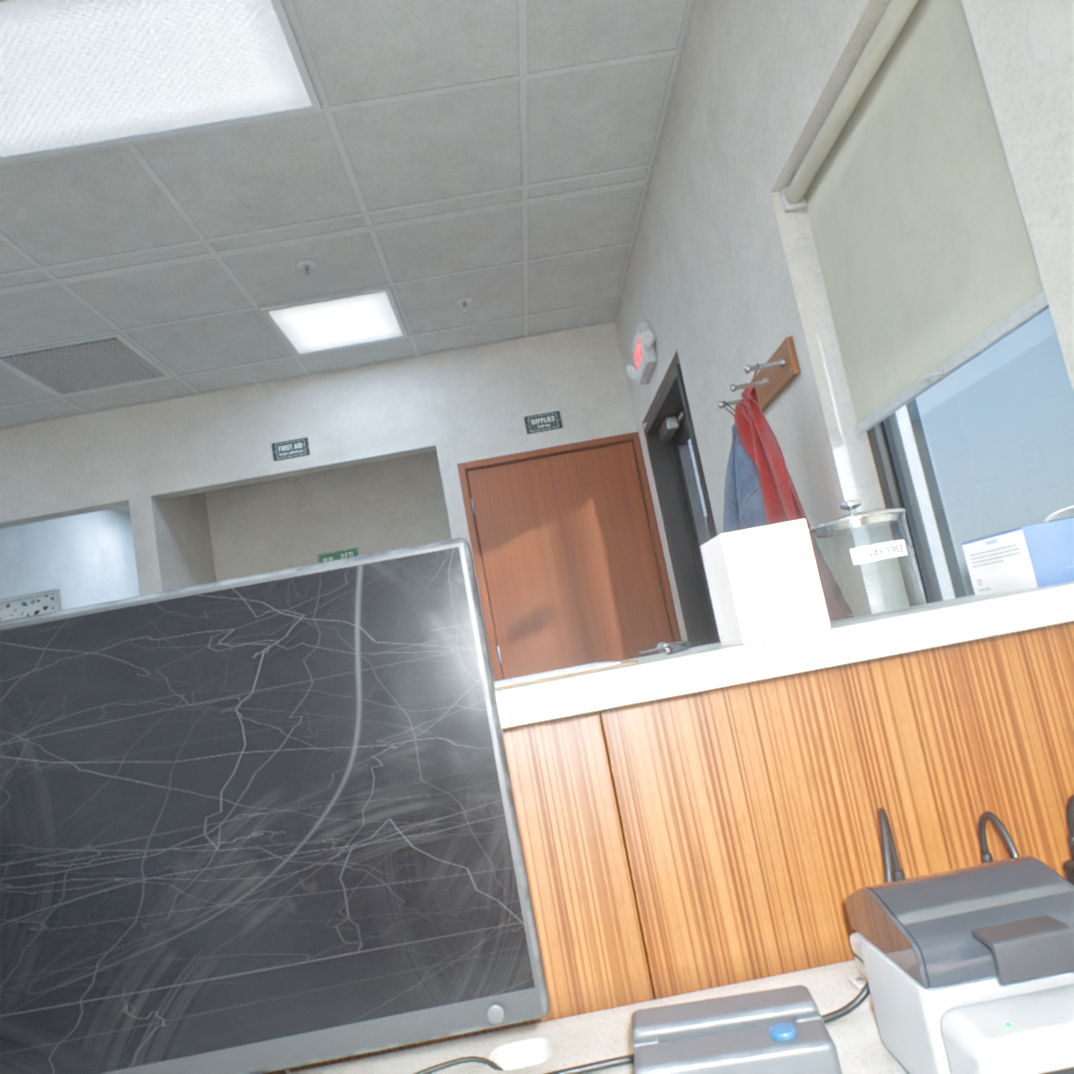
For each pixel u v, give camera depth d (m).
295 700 0.581
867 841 0.817
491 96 2.664
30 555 5.408
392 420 4.629
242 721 0.579
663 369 3.704
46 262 3.119
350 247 3.411
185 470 4.584
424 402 4.645
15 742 0.577
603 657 4.447
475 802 0.572
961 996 0.525
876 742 0.831
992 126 1.331
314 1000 0.553
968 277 1.462
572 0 2.333
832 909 0.808
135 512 4.550
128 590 6.681
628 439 4.601
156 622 0.589
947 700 0.837
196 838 0.568
